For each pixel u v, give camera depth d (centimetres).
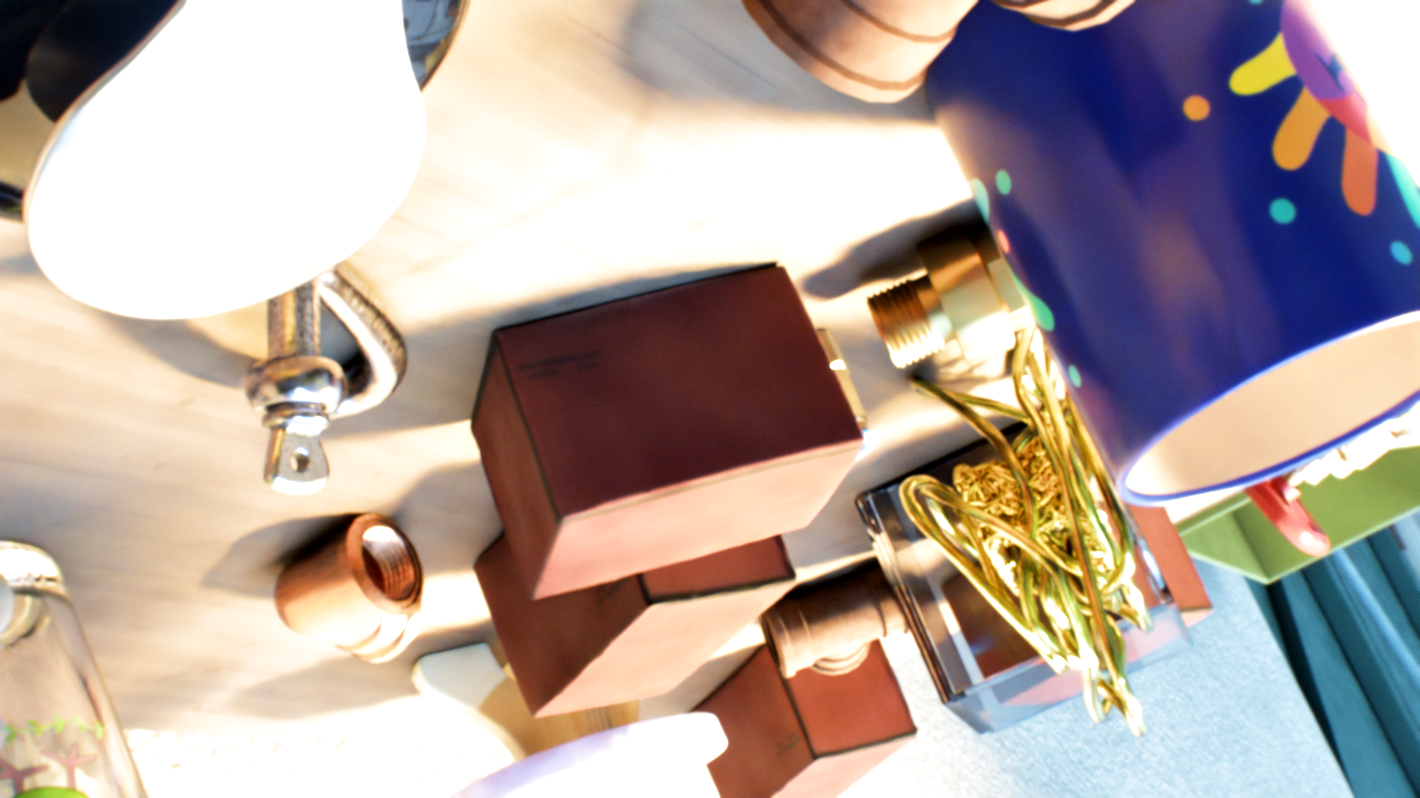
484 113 42.1
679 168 47.0
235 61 22.9
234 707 68.6
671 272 51.5
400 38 23.8
